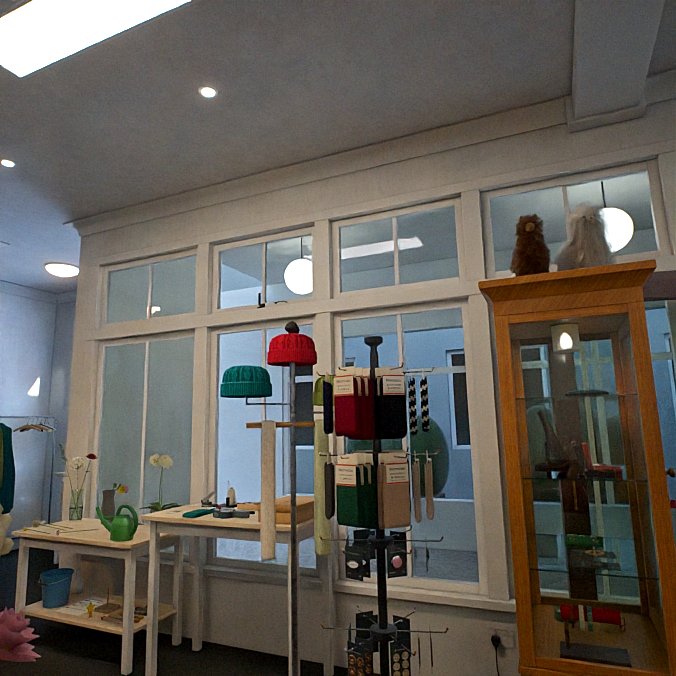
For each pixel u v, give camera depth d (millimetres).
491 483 2606
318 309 3165
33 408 6029
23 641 222
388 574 1597
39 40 2186
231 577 3105
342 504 1620
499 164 2856
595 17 1947
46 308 6308
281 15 2098
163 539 3086
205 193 3654
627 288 1564
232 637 3084
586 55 2155
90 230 4154
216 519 2653
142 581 3422
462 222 2932
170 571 3342
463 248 2906
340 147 3128
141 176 3429
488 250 2846
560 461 1893
